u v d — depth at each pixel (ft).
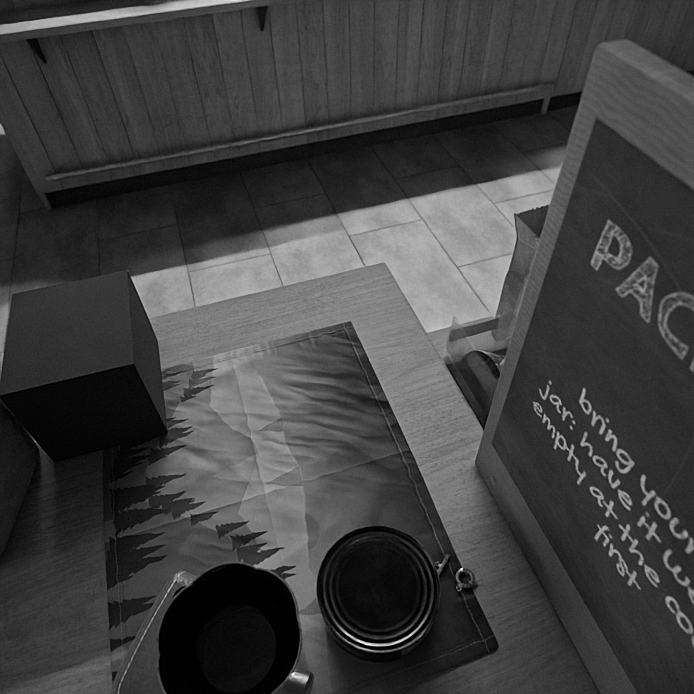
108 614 1.332
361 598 1.245
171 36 6.257
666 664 0.932
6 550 1.443
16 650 1.286
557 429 1.078
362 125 7.785
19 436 1.500
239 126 7.240
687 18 8.205
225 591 1.155
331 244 6.694
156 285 6.290
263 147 7.554
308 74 7.040
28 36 5.326
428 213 7.057
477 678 1.223
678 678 0.910
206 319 1.983
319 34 6.737
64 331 1.500
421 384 1.764
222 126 7.171
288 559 1.403
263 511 1.490
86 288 1.613
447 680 1.222
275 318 1.977
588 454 0.996
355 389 1.755
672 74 0.664
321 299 2.035
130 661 1.169
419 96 7.742
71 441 1.563
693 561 0.805
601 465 0.966
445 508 1.487
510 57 7.755
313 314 1.985
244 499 1.516
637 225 0.743
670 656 0.916
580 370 0.954
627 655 1.043
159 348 1.897
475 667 1.237
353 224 6.946
